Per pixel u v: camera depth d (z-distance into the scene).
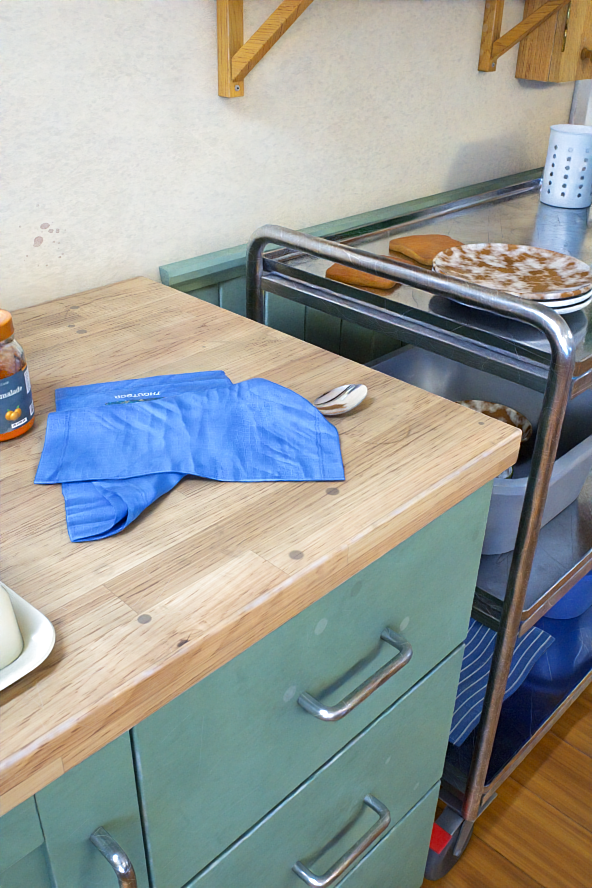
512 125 1.660
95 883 0.561
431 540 0.749
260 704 0.634
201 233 1.170
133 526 0.614
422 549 0.742
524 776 1.475
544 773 1.482
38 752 0.442
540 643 1.491
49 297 1.028
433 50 1.393
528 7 1.533
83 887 0.553
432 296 1.068
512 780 1.468
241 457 0.699
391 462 0.703
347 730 0.769
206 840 0.652
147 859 0.605
